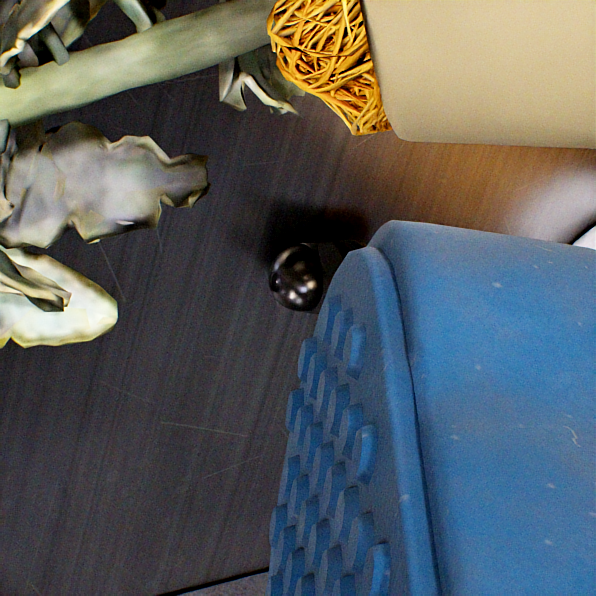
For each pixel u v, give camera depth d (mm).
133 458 400
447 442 76
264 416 417
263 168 364
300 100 357
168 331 379
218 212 365
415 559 72
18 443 375
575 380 83
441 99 200
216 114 347
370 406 85
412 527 74
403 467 77
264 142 359
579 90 194
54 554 406
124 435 393
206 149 351
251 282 384
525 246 91
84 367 372
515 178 413
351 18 204
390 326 86
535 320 85
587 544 71
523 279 87
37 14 250
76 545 409
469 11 182
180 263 368
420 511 75
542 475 74
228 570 450
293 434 110
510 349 83
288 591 99
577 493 74
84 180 302
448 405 79
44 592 413
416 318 84
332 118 366
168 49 261
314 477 95
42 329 314
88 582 420
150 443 400
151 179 302
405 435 79
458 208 408
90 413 382
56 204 301
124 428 392
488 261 88
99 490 400
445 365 82
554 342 84
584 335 86
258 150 360
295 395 108
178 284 372
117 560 421
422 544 73
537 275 88
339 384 95
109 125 333
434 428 77
